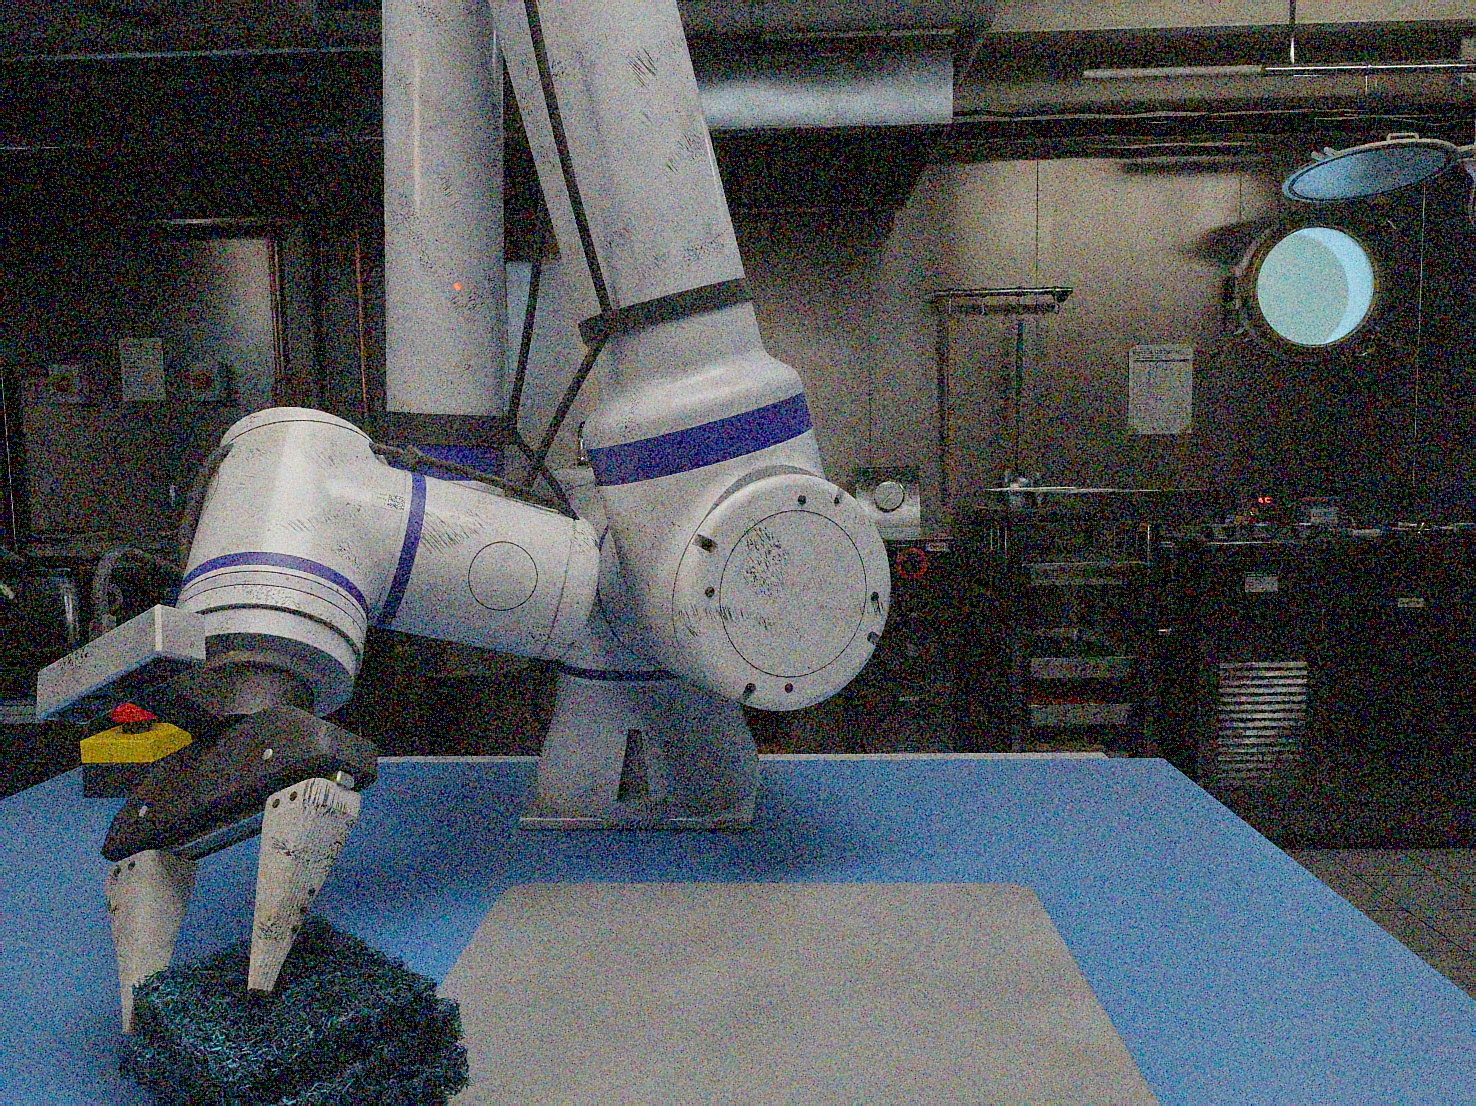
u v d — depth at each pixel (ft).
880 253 11.520
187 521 1.961
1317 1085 1.619
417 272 2.459
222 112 8.409
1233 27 9.515
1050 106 11.348
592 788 2.817
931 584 9.346
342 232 11.630
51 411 11.880
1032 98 11.345
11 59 9.739
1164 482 11.674
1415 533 9.633
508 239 11.596
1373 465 11.607
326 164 10.312
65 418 11.882
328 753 1.589
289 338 11.748
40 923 2.298
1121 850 2.601
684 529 2.208
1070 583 9.449
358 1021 1.445
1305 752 9.687
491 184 2.522
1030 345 11.573
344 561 1.939
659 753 2.818
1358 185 10.601
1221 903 2.282
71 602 9.229
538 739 12.093
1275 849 2.587
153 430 11.874
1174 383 11.559
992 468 11.697
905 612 9.374
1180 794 3.021
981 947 2.069
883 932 2.143
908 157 10.254
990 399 11.632
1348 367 11.517
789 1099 1.587
